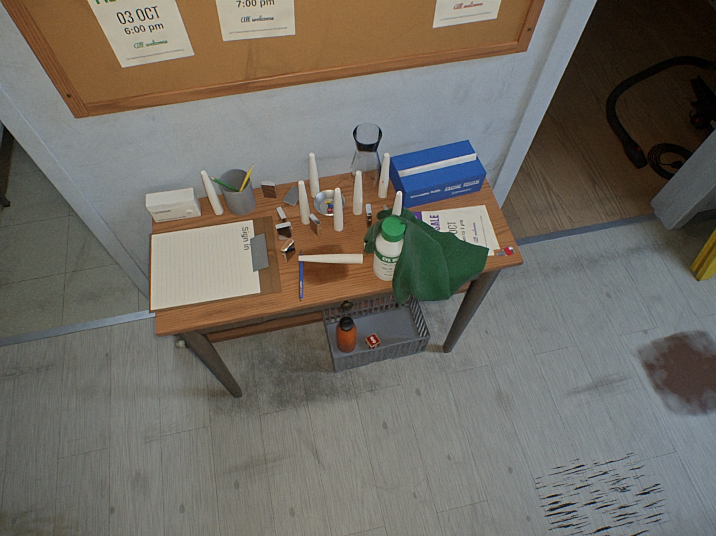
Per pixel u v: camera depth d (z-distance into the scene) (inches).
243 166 50.23
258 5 35.35
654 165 93.71
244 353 75.55
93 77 37.42
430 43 41.48
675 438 69.65
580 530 64.03
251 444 69.11
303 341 76.53
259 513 64.90
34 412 71.08
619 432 70.04
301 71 41.05
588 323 78.14
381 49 40.94
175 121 43.43
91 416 70.86
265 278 47.93
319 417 70.95
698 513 64.99
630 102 102.15
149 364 74.64
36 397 72.13
